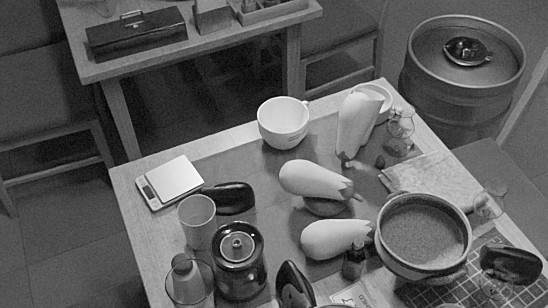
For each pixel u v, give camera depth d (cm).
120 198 117.3
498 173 155.6
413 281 93.5
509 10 284.3
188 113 237.1
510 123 159.5
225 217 113.4
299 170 107.1
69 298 179.5
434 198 100.9
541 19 278.8
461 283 102.2
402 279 94.9
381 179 118.3
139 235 110.9
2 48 199.5
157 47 152.1
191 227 100.8
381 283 102.8
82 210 203.3
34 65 192.1
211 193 110.3
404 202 102.0
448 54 180.7
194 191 116.9
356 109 111.9
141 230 111.7
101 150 190.4
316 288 102.4
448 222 102.5
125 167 123.2
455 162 118.0
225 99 242.6
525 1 289.8
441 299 100.1
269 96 243.4
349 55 261.7
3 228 198.4
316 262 105.9
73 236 195.7
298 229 111.1
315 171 107.6
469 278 102.8
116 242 193.7
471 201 111.3
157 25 149.1
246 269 93.4
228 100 242.2
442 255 100.9
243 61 260.2
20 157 221.6
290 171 107.5
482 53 180.0
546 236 141.2
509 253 98.9
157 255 107.7
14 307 177.3
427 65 181.4
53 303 178.3
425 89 178.6
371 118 113.4
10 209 197.1
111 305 130.7
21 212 203.2
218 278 96.9
